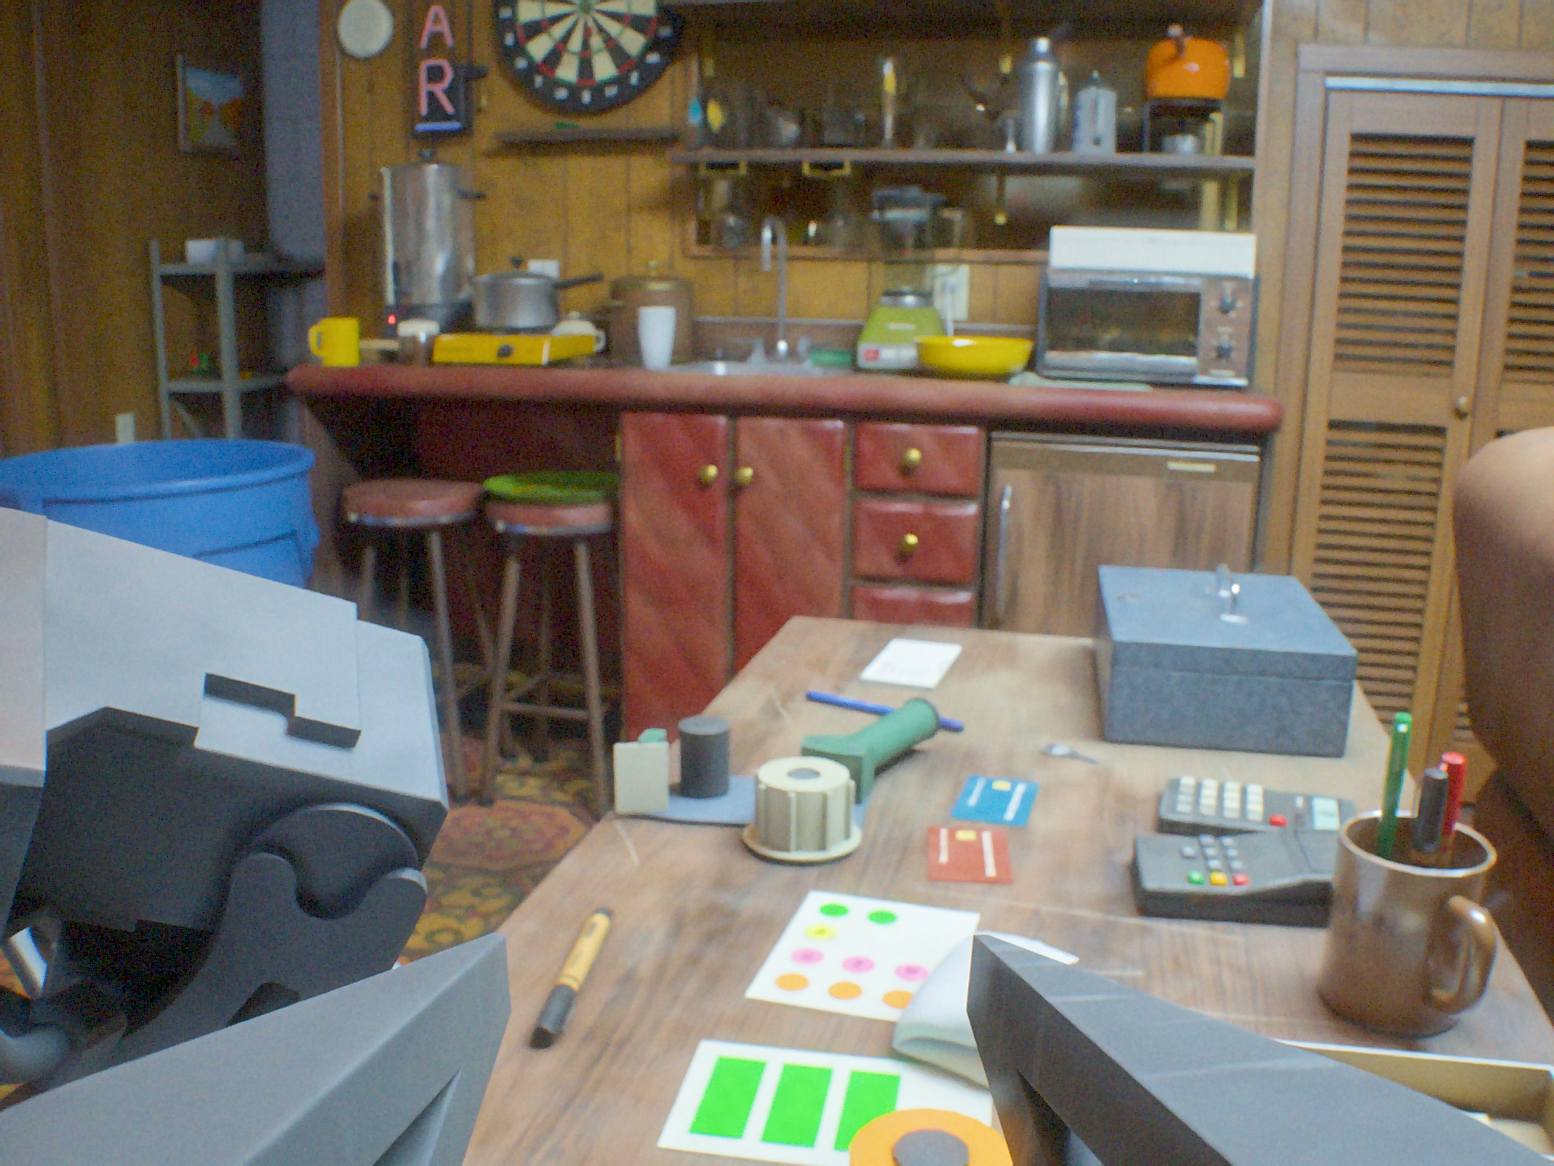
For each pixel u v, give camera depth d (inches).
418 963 4.92
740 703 46.53
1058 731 44.06
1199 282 93.39
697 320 116.40
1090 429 96.96
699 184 114.01
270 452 102.06
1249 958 29.08
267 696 7.40
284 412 176.09
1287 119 101.51
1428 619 108.44
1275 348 106.01
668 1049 25.55
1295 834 32.51
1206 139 103.20
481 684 128.99
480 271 120.98
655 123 113.85
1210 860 31.93
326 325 105.72
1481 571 41.52
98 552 7.63
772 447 97.48
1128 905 31.71
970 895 32.26
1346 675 40.82
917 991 26.38
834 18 106.40
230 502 85.84
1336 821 35.23
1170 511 91.49
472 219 113.01
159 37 146.16
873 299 113.07
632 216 116.34
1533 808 38.80
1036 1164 4.66
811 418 96.54
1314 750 41.58
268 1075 3.64
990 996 5.25
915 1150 20.68
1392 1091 3.48
